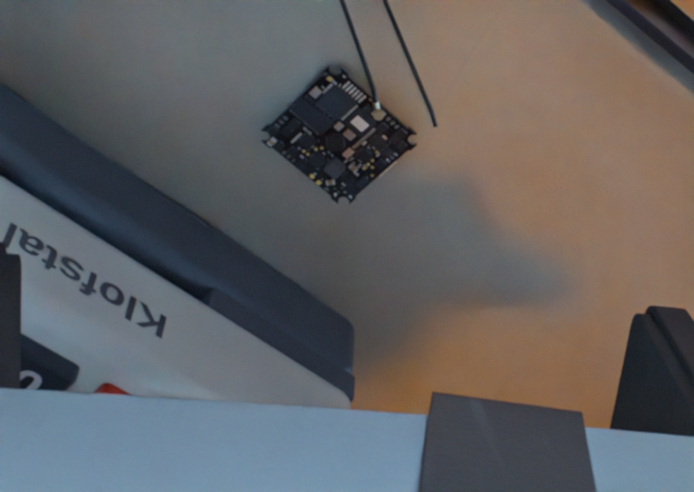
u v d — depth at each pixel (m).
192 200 0.304
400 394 0.355
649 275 0.339
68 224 0.259
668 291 0.343
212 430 0.093
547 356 0.353
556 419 0.103
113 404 0.094
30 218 0.251
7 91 0.271
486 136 0.304
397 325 0.338
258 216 0.310
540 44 0.290
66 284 0.248
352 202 0.311
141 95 0.284
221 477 0.086
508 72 0.293
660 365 0.158
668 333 0.162
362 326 0.337
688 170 0.318
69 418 0.091
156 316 0.264
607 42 0.292
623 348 0.355
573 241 0.328
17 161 0.262
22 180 0.263
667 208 0.325
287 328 0.302
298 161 0.295
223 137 0.294
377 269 0.325
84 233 0.262
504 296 0.337
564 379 0.360
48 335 0.243
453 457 0.092
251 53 0.281
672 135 0.311
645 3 0.274
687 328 0.165
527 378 0.357
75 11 0.269
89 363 0.249
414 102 0.295
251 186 0.304
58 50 0.275
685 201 0.324
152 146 0.293
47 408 0.092
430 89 0.293
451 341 0.345
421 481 0.087
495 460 0.093
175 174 0.299
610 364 0.358
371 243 0.319
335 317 0.320
